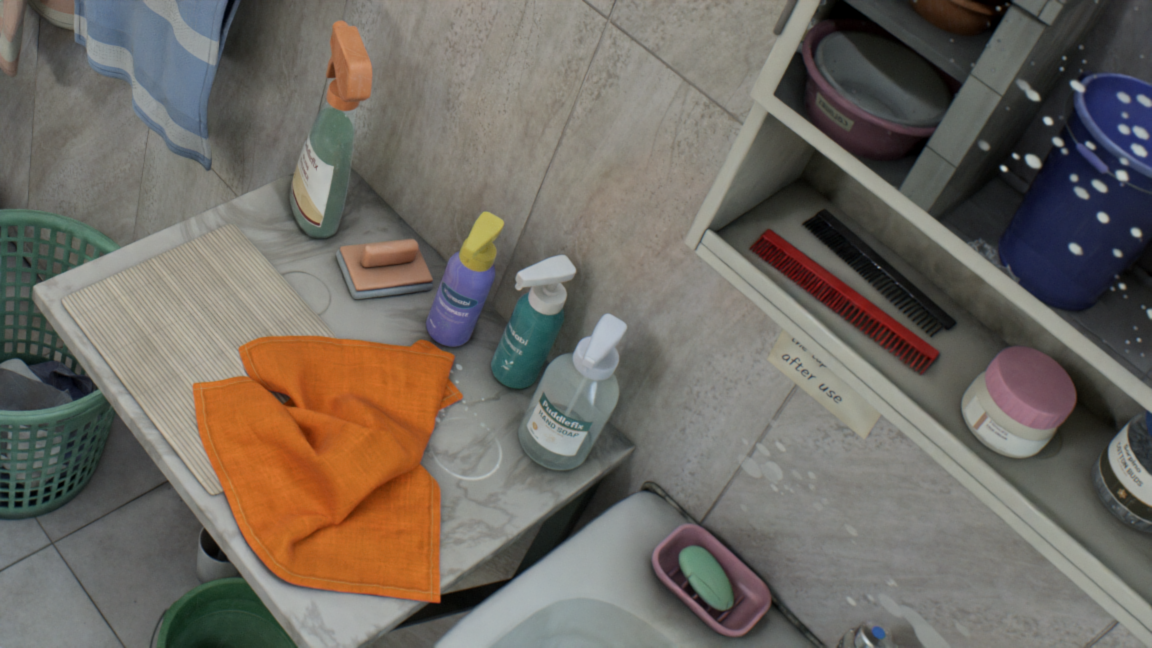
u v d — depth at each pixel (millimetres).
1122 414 870
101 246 2036
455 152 1386
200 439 1215
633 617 1167
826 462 1106
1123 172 683
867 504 1081
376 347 1326
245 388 1249
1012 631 994
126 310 1318
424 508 1192
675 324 1205
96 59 1753
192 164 1832
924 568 1049
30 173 2293
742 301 1135
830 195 1024
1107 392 876
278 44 1587
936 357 909
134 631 1898
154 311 1323
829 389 1082
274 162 1666
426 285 1398
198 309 1334
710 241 957
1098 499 826
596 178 1236
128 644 1881
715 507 1225
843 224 999
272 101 1631
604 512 1248
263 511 1166
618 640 1187
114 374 1259
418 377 1296
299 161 1439
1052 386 835
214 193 1807
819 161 1024
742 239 975
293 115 1604
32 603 1906
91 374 1271
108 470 2106
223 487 1176
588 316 1295
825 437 1100
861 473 1079
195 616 1789
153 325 1309
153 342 1293
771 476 1160
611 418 1307
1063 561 787
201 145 1641
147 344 1290
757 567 1201
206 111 1603
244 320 1333
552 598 1165
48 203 2267
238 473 1190
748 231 982
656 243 1198
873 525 1082
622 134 1195
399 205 1488
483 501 1212
